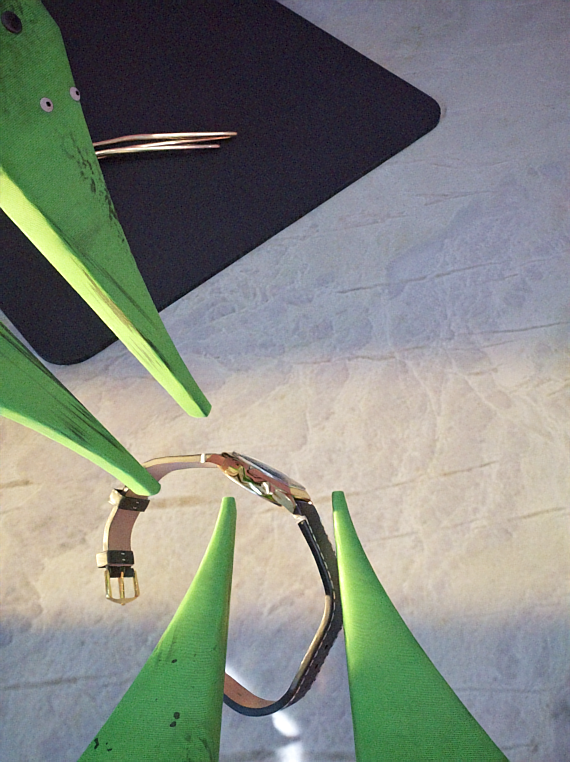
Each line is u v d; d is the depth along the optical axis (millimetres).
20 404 146
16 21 146
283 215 389
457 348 343
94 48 477
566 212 391
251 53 471
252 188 401
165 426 323
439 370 336
